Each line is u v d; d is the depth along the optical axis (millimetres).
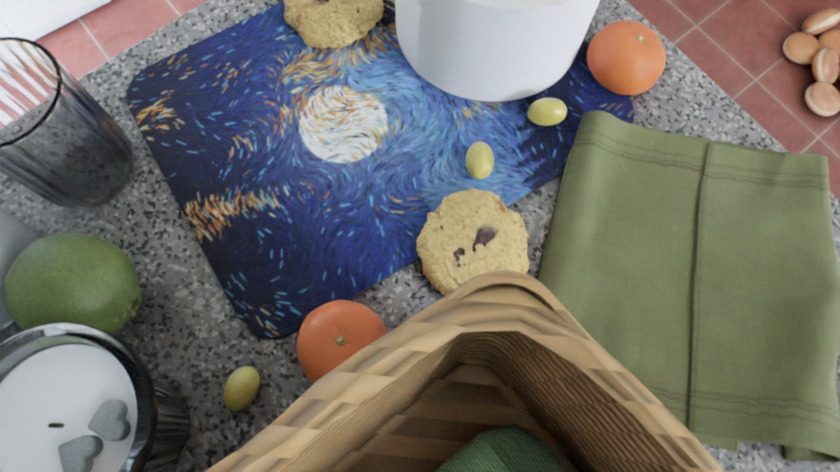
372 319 342
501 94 408
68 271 316
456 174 401
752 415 344
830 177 1399
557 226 388
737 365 362
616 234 391
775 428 335
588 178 392
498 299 246
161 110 410
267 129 407
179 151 400
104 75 421
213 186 393
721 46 1506
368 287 376
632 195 401
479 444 312
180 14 1491
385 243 384
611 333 370
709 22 1528
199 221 385
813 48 1461
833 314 360
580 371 258
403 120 412
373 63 426
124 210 390
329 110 413
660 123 422
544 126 414
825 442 332
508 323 243
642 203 399
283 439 224
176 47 430
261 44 428
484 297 246
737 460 352
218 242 381
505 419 350
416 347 238
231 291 371
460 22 346
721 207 397
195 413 352
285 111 412
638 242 389
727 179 404
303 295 372
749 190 402
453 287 363
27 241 382
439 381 353
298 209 390
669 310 377
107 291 325
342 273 377
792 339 357
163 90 415
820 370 343
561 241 382
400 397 316
